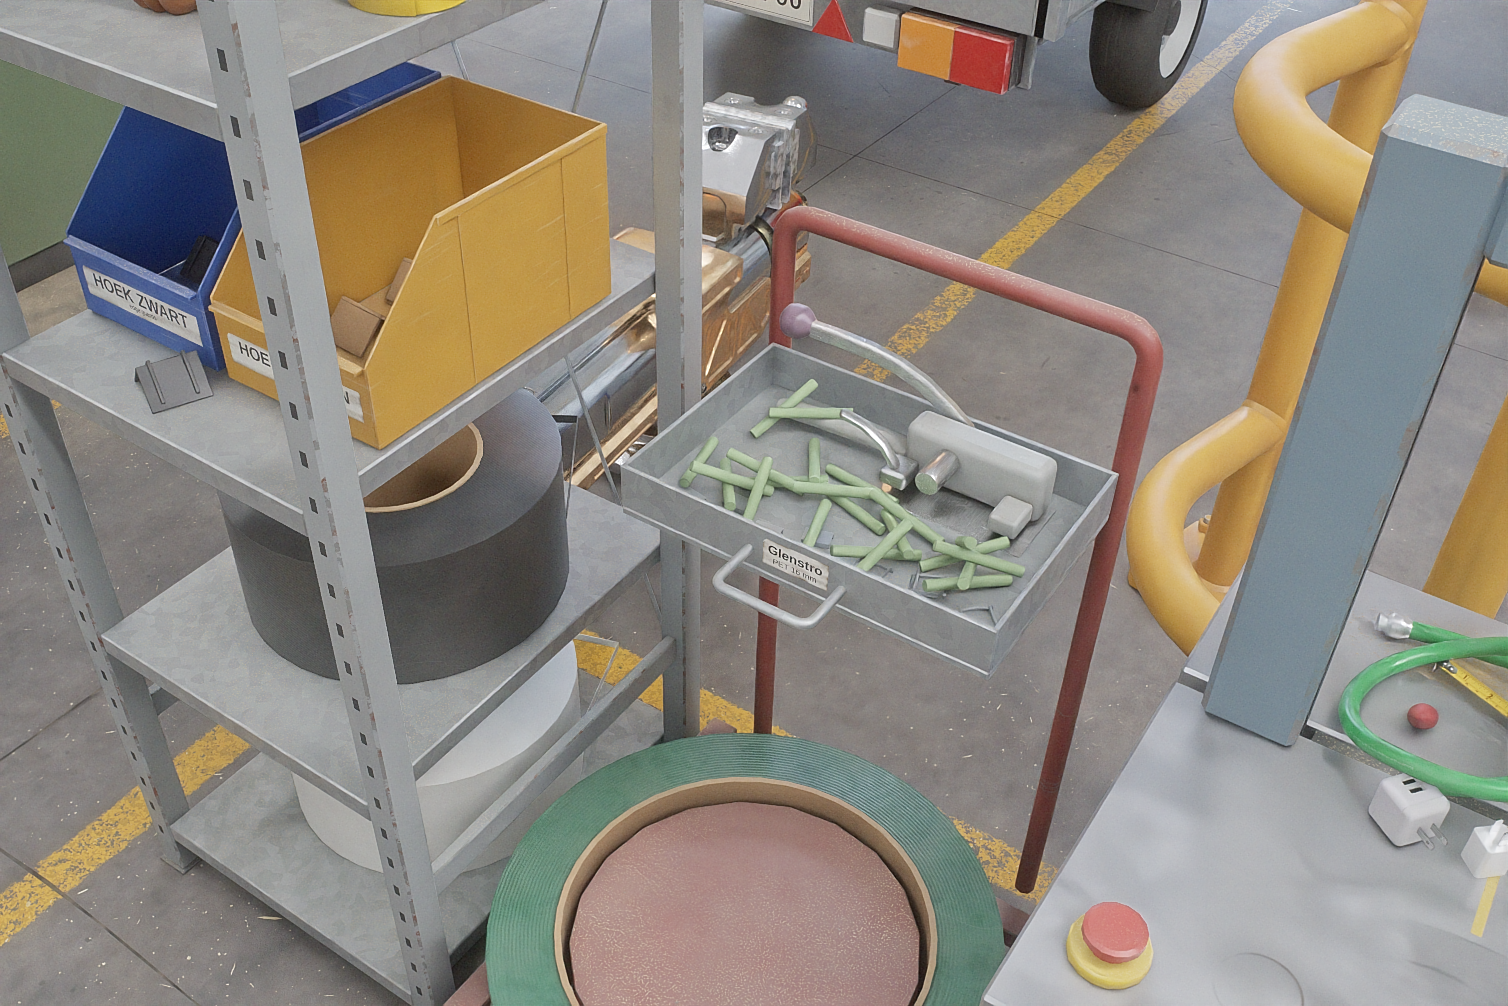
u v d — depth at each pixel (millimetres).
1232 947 1018
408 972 1710
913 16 3088
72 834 2040
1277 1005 982
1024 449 1396
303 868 1890
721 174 2601
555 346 1506
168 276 1574
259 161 1036
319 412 1183
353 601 1312
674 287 1604
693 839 1707
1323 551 1047
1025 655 2378
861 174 3732
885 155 3824
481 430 1738
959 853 1670
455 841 1675
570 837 1673
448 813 1812
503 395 1460
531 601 1700
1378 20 1811
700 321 1659
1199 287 3331
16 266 3155
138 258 1549
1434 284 900
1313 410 993
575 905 1653
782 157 2673
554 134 1489
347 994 1859
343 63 1119
